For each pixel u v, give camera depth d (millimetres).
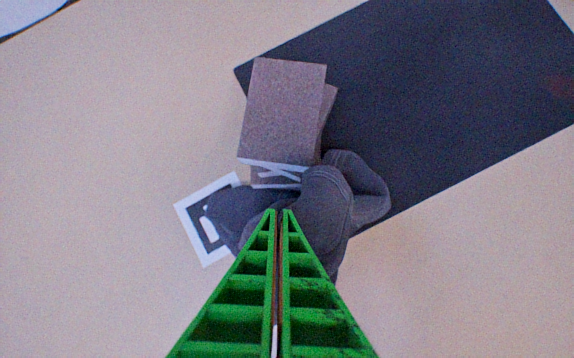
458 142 426
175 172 453
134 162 461
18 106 492
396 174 426
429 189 419
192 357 87
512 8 453
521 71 436
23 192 467
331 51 464
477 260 401
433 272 403
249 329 101
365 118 442
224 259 427
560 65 433
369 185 406
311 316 98
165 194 449
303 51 467
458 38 452
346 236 223
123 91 482
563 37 440
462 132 428
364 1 476
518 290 391
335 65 460
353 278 409
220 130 459
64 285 438
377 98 446
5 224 460
